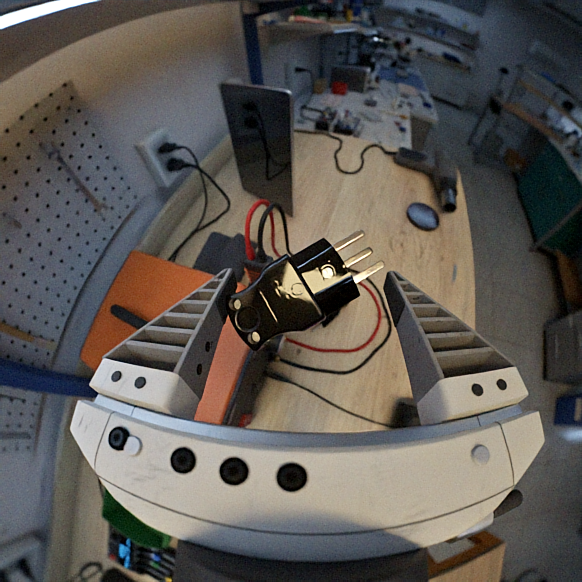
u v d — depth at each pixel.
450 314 0.082
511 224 1.646
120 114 0.249
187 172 0.489
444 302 0.392
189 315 0.085
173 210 0.448
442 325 0.082
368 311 0.389
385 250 0.441
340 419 0.317
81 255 0.271
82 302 0.307
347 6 0.611
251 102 0.285
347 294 0.106
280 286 0.102
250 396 0.280
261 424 0.315
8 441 0.112
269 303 0.102
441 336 0.073
